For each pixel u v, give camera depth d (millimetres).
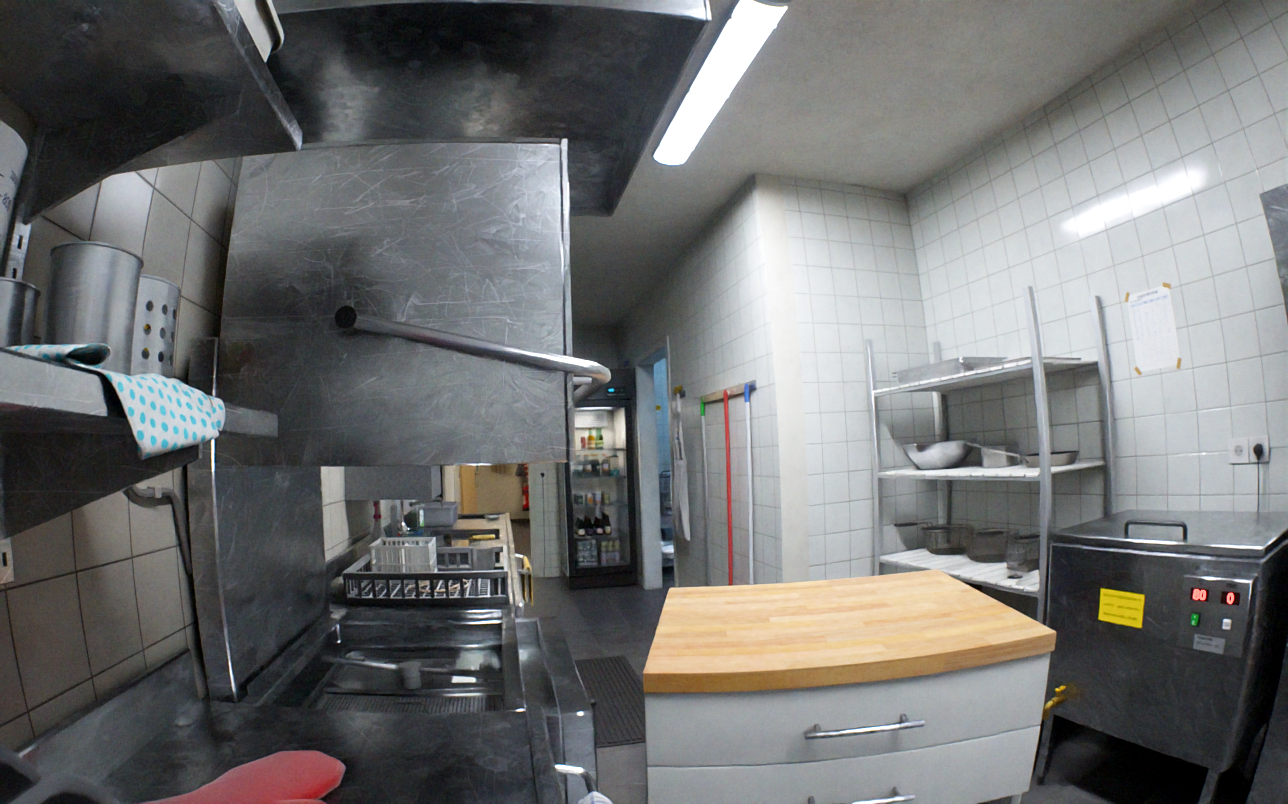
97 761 470
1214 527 1088
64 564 527
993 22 1538
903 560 2507
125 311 385
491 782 659
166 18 362
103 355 290
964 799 810
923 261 2990
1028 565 2012
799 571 2702
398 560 1958
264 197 938
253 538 1016
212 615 837
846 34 1748
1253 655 759
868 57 1868
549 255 1022
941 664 846
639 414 5552
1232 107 1073
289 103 1270
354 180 973
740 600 1376
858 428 2845
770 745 892
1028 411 2268
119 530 671
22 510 411
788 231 2899
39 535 484
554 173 1042
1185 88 1251
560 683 1079
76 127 462
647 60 1258
